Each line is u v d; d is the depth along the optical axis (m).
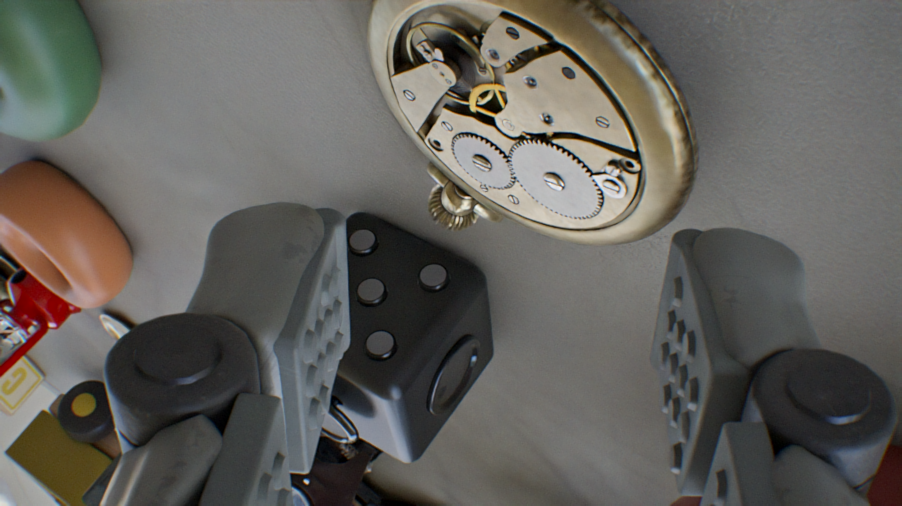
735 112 0.128
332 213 0.104
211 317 0.088
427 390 0.193
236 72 0.199
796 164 0.128
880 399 0.080
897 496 0.145
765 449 0.077
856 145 0.119
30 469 0.533
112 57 0.229
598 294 0.181
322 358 0.097
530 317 0.203
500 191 0.153
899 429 0.156
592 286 0.181
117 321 0.407
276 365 0.089
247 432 0.078
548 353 0.210
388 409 0.187
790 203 0.134
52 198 0.302
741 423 0.079
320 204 0.221
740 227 0.144
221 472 0.074
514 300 0.201
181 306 0.345
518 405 0.238
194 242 0.288
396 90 0.148
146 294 0.361
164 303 0.355
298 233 0.098
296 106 0.195
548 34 0.122
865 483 0.079
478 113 0.146
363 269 0.198
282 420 0.083
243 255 0.096
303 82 0.187
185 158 0.247
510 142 0.142
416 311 0.191
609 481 0.241
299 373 0.089
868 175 0.122
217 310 0.090
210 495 0.073
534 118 0.134
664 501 0.231
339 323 0.104
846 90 0.114
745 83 0.124
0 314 0.427
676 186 0.129
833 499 0.072
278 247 0.096
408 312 0.191
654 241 0.160
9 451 0.542
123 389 0.080
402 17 0.136
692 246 0.100
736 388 0.086
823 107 0.118
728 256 0.096
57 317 0.435
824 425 0.077
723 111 0.130
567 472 0.252
